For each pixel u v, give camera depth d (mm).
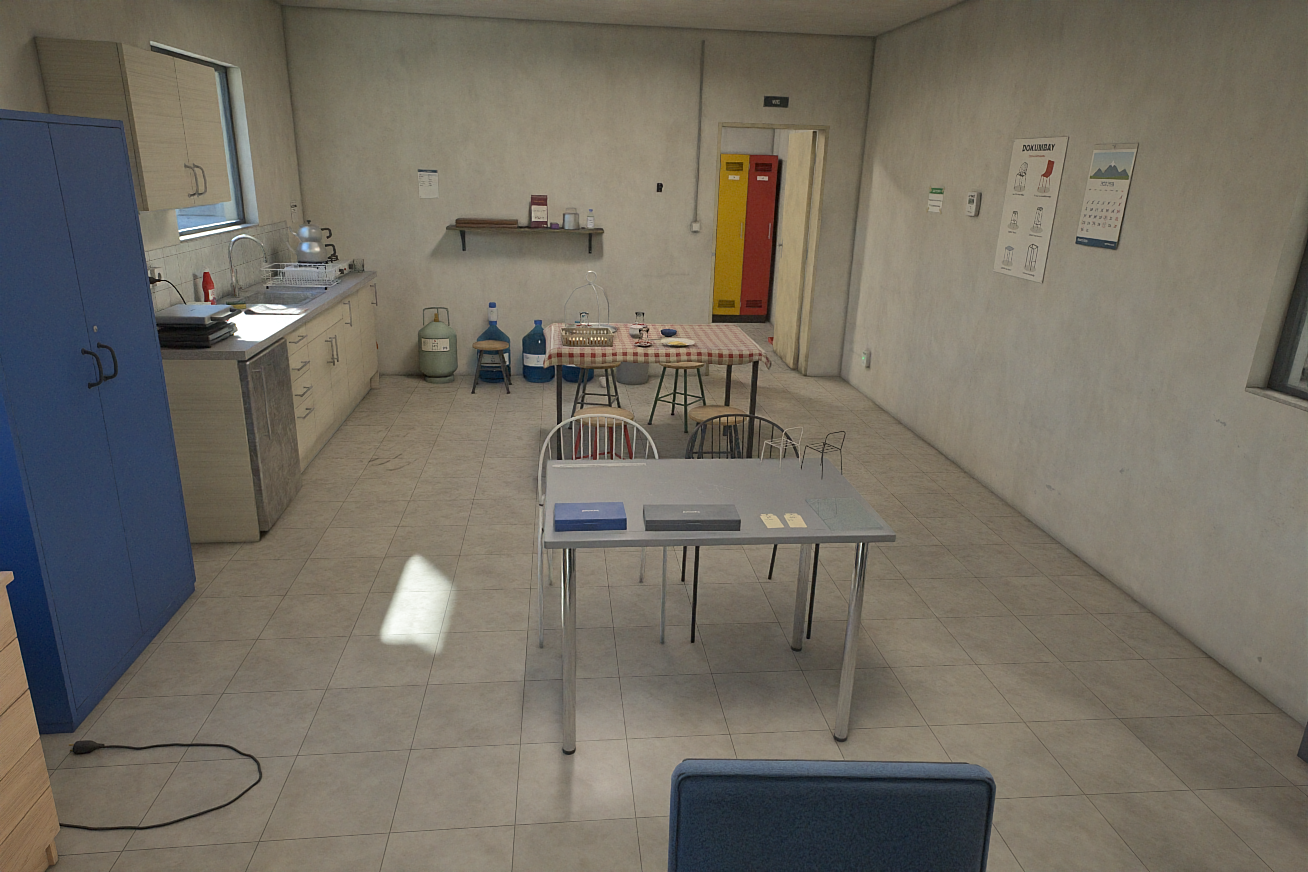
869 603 3484
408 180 6424
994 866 2191
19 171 2329
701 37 6334
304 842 2197
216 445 3708
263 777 2419
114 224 2813
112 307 2794
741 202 9193
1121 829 2331
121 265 2854
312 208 6413
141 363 2982
